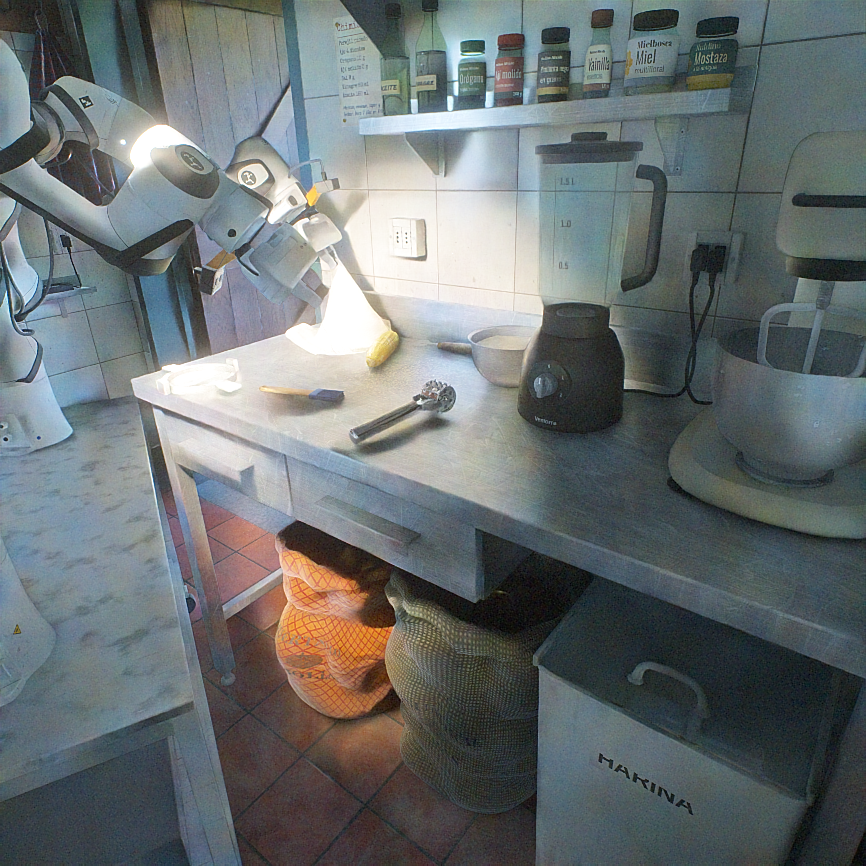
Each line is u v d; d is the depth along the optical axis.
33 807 1.009
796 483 0.720
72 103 1.107
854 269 0.621
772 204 0.954
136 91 2.073
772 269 0.985
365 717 1.515
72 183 2.005
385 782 1.373
